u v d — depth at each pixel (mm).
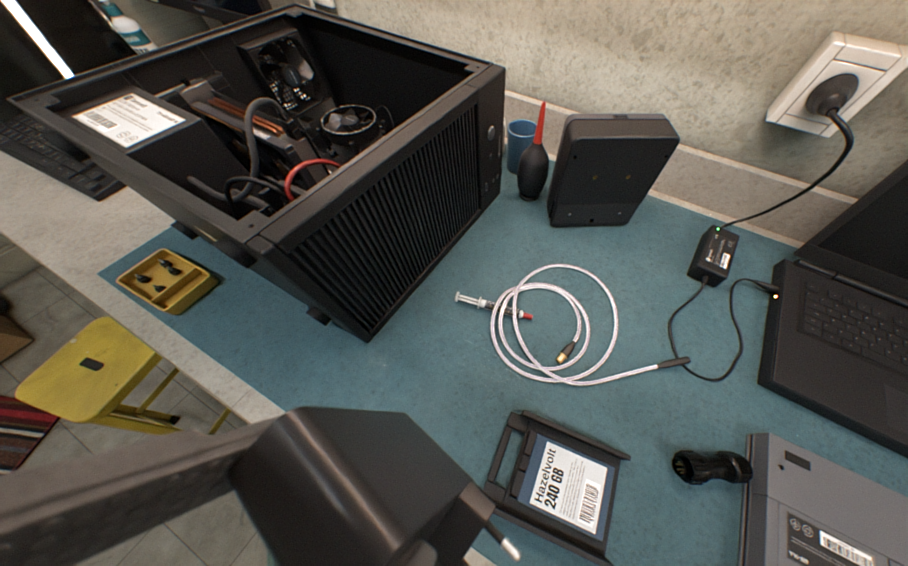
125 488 59
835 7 295
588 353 356
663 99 424
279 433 81
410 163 273
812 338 350
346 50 427
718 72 374
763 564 238
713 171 447
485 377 337
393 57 395
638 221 474
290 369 335
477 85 307
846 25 300
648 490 286
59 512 52
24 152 487
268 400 319
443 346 355
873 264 369
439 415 315
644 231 463
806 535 247
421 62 380
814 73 312
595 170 366
